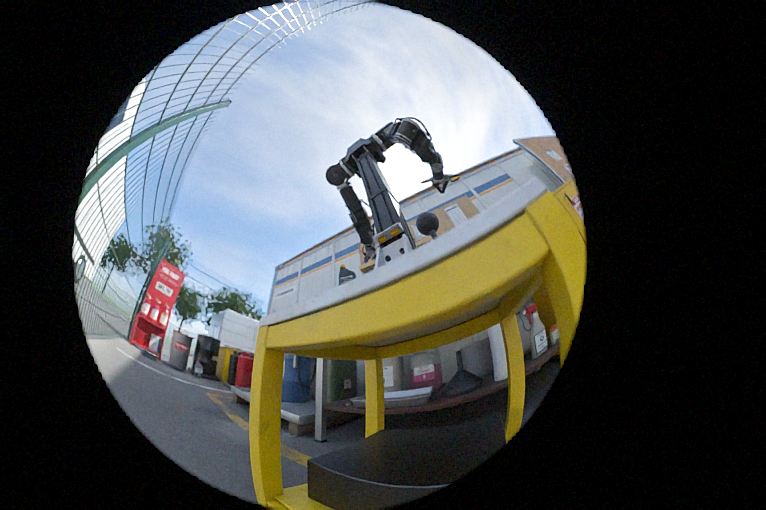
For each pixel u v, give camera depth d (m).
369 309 0.118
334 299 0.148
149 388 0.330
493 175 1.147
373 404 0.289
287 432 0.554
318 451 0.372
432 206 1.585
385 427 0.606
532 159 0.697
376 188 0.429
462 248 0.085
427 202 1.653
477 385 0.335
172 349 1.330
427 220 0.793
